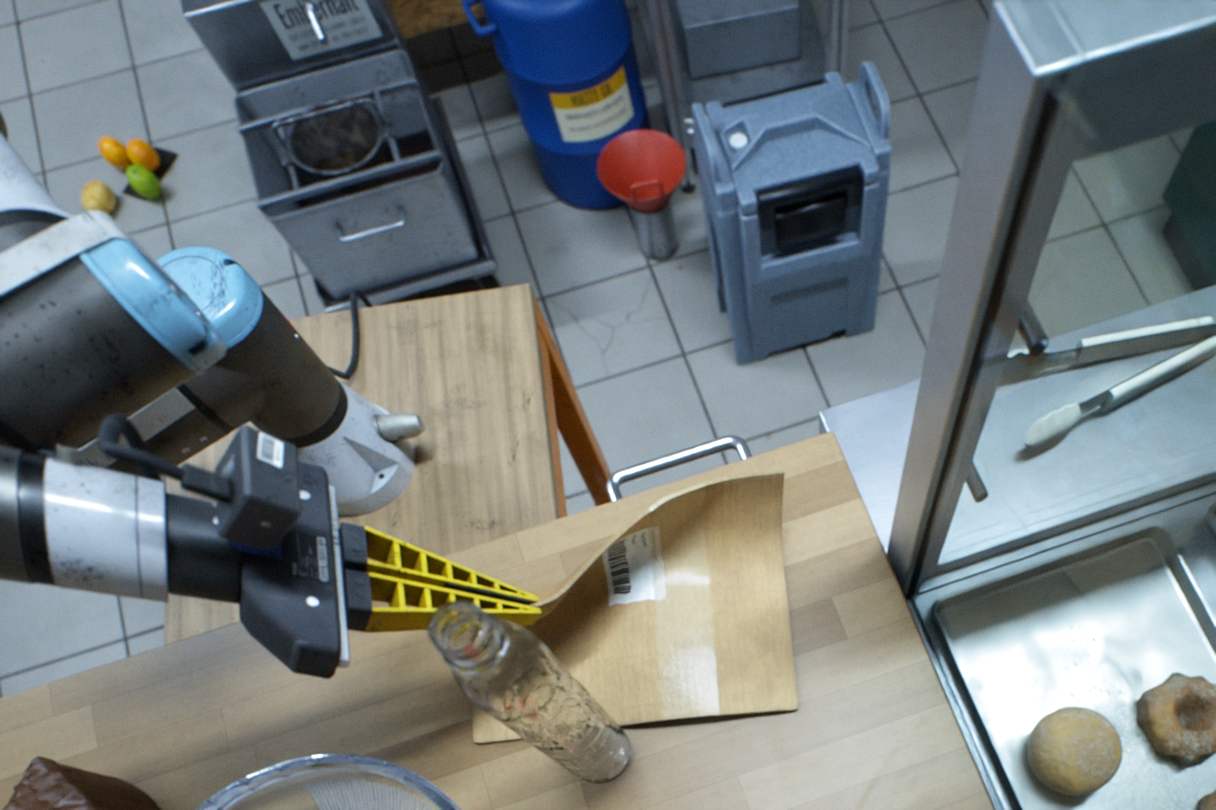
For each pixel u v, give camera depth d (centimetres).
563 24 144.4
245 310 54.1
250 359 56.2
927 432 44.1
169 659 57.8
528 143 186.0
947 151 184.7
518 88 158.2
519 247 179.1
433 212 148.2
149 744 56.3
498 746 56.1
